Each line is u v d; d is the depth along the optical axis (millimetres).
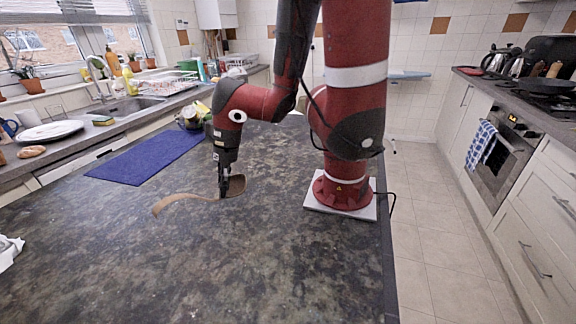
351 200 722
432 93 2587
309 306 491
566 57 1494
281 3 457
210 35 2760
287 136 1243
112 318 485
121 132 1335
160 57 2221
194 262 594
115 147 1290
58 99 1476
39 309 507
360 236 645
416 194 2033
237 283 541
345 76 362
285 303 498
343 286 525
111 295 528
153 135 1328
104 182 930
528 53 1641
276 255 602
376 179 874
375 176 891
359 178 703
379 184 851
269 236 658
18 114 1219
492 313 1197
